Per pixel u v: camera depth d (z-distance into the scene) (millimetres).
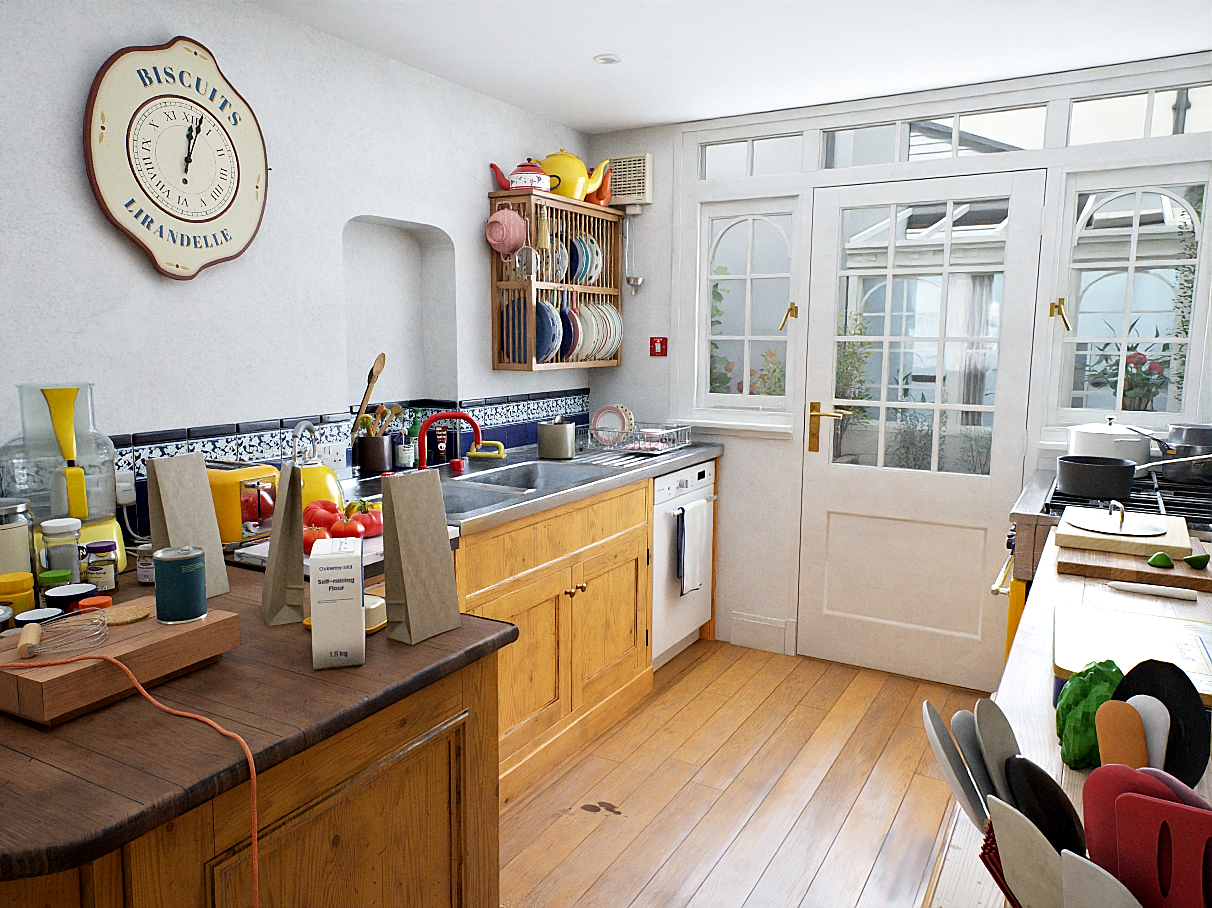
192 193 2296
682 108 3534
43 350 2046
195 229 2310
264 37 2498
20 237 1990
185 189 2278
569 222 3583
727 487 3870
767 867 2309
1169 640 1334
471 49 2819
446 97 3167
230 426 2466
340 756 1295
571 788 2689
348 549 1404
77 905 1013
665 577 3488
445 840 1540
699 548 3630
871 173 3414
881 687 3471
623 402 4082
